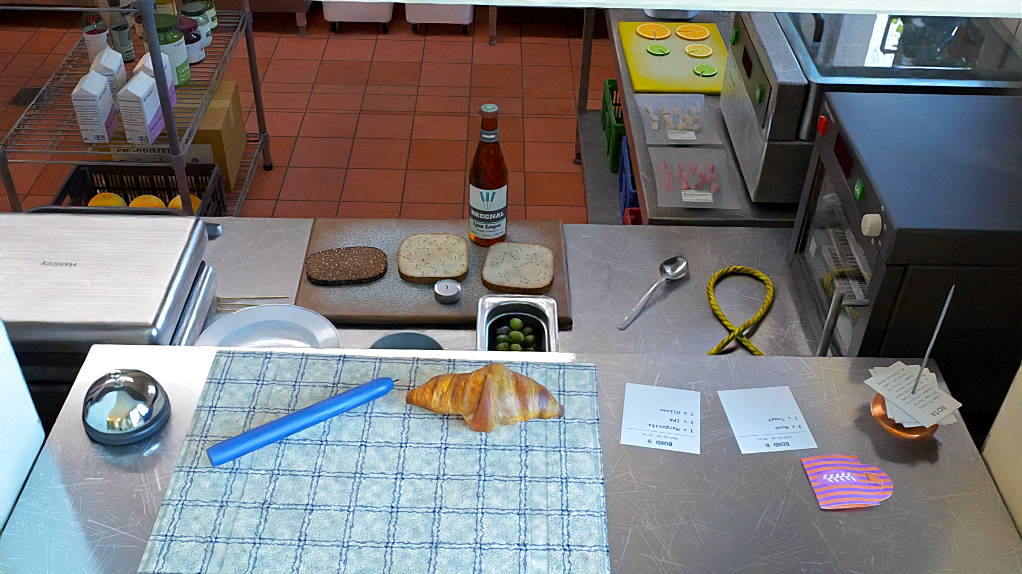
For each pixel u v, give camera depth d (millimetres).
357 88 3871
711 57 2110
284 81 3898
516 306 1394
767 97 1593
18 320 1214
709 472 1003
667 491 982
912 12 604
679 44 2154
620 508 965
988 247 1149
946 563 926
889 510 972
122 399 997
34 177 3329
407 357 1114
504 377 1019
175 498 953
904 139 1291
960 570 920
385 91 3859
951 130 1313
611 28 2244
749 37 1716
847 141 1293
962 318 1215
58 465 986
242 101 3766
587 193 2989
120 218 1382
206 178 2880
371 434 1024
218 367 1093
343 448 1008
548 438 1026
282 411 1045
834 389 1100
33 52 4027
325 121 3669
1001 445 999
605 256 1580
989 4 599
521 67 4050
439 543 922
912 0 597
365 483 974
